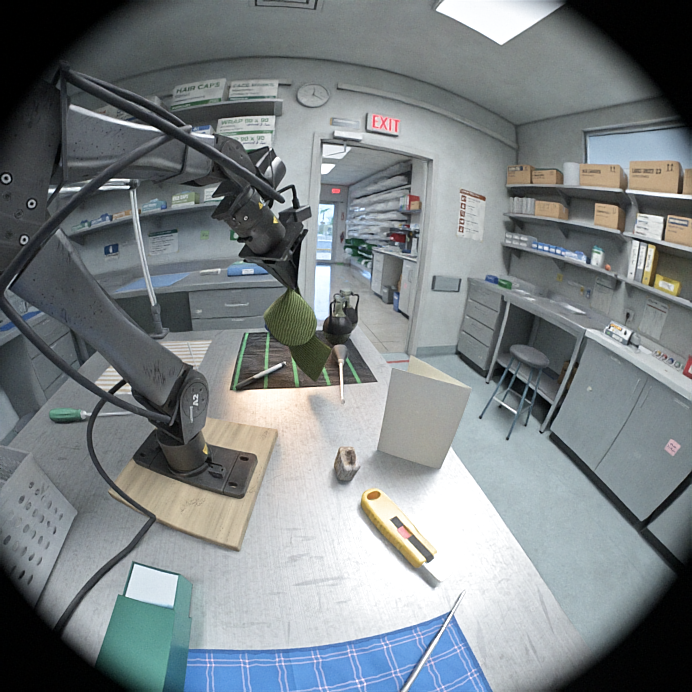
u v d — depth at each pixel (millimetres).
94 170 105
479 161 2045
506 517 1032
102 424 340
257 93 1221
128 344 176
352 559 226
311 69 1378
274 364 622
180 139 106
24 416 820
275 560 215
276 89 1241
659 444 615
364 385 567
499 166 2097
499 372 2508
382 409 493
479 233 2391
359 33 955
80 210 1337
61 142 60
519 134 1889
